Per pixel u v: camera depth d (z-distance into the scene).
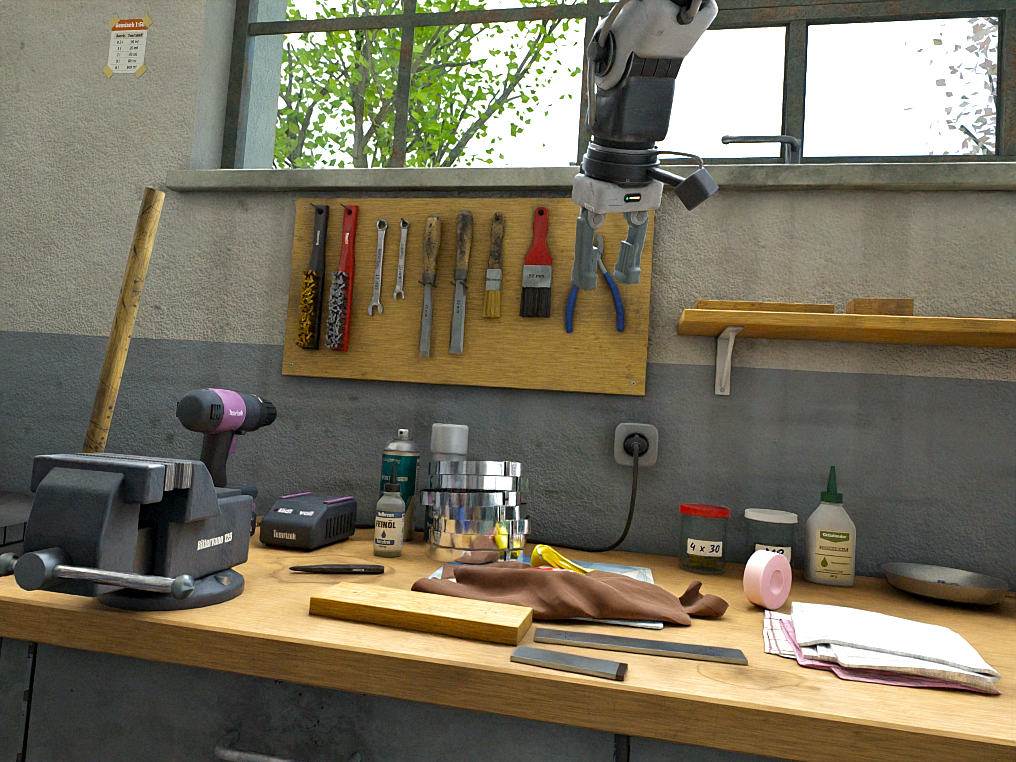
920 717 0.517
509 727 0.595
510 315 1.188
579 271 0.629
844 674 0.594
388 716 0.617
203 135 1.397
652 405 1.150
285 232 1.311
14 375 1.406
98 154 1.407
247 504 0.769
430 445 1.102
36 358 1.399
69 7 1.448
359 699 0.623
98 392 0.828
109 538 0.573
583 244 0.616
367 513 1.236
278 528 0.964
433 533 0.965
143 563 0.636
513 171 1.194
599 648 0.625
